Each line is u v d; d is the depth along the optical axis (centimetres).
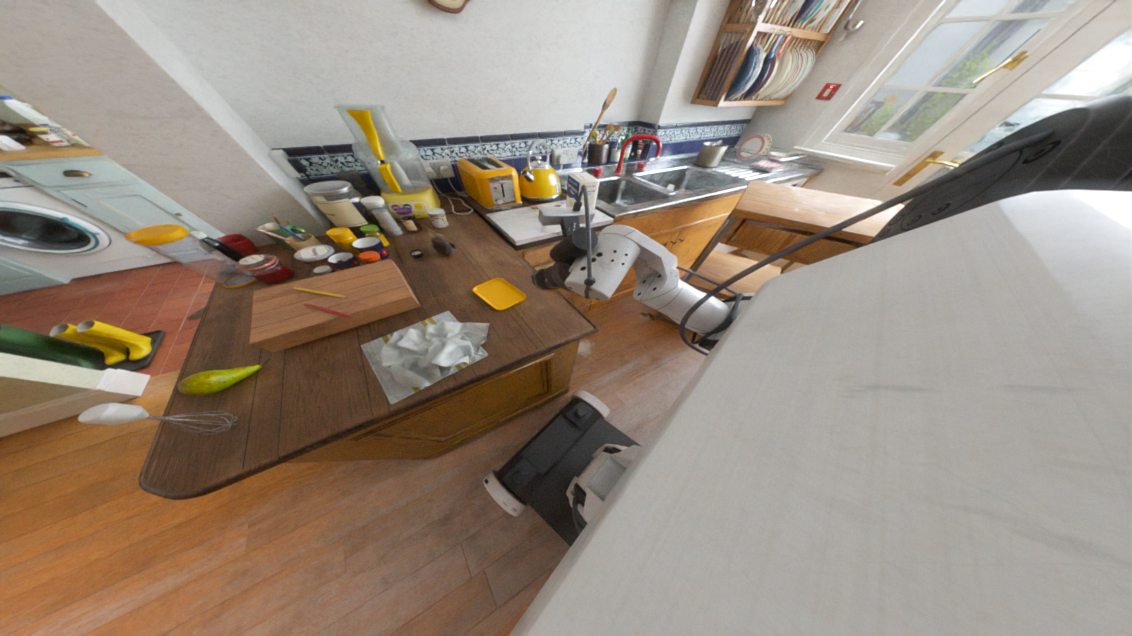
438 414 69.6
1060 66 100.2
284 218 84.5
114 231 172.0
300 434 44.2
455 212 108.9
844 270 8.0
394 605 79.0
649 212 114.0
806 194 109.7
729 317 34.8
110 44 49.6
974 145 292.5
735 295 36.8
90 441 108.6
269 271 70.4
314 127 87.1
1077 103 252.4
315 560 85.5
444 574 84.1
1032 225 5.7
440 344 52.6
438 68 89.7
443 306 68.2
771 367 5.9
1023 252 5.1
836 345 5.5
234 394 48.9
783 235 95.0
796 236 93.2
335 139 91.9
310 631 74.9
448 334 58.5
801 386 5.0
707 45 127.6
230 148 67.1
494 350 58.4
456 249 88.8
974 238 6.2
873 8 125.7
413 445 80.0
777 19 118.7
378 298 60.1
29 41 46.1
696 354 152.9
